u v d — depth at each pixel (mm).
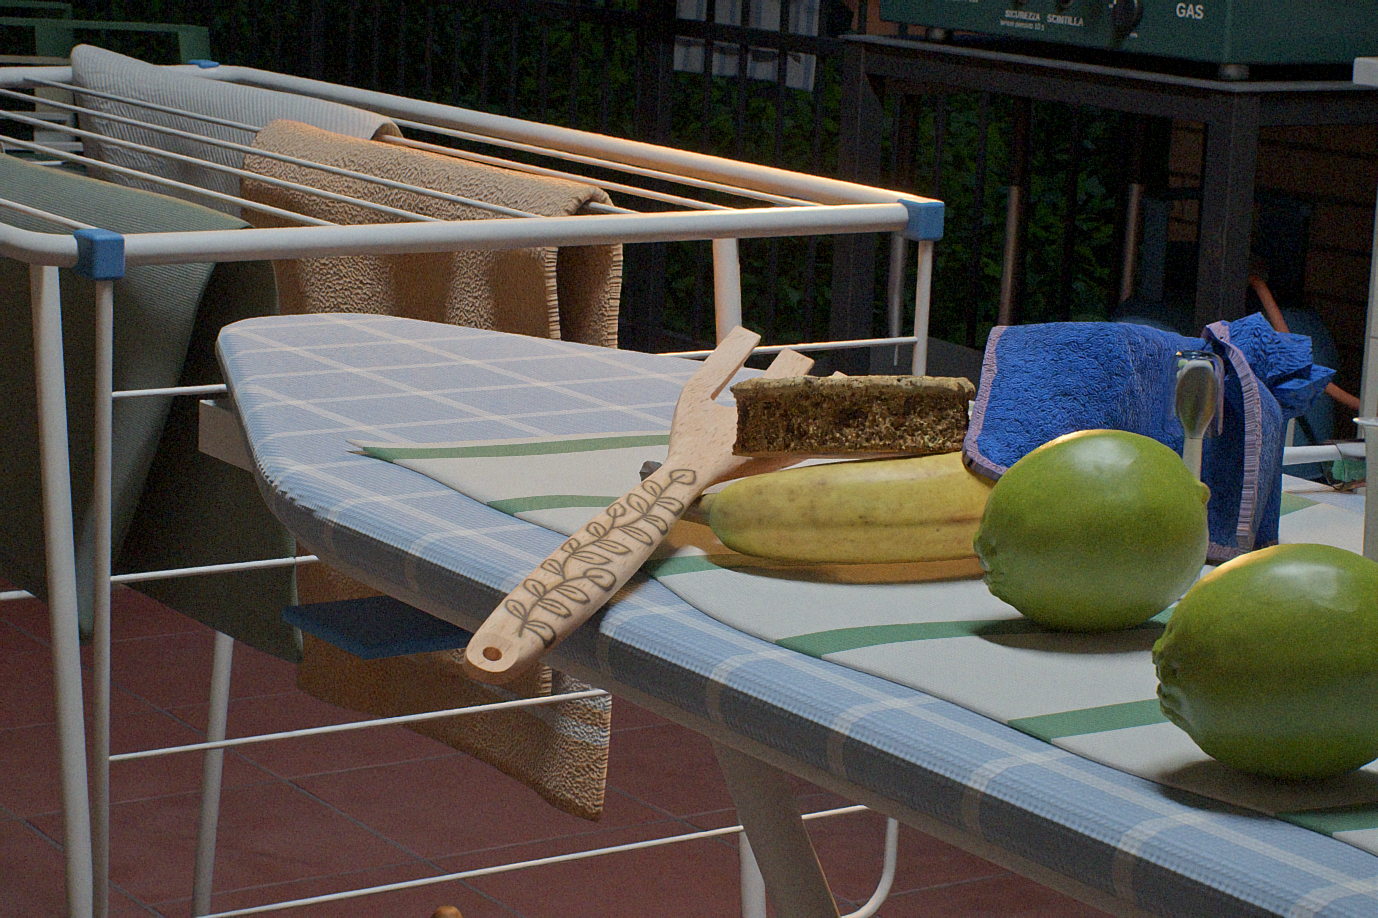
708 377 1180
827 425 1071
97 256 1580
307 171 2105
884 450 1069
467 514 1143
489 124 2302
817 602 1031
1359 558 844
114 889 3387
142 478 1719
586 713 1940
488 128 2303
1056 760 871
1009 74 3803
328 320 1557
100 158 2512
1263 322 1114
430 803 3727
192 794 3721
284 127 2162
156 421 1707
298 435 1272
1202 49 3555
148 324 1723
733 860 3570
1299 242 3994
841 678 945
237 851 3527
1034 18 3782
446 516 1138
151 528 1816
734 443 1112
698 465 1110
